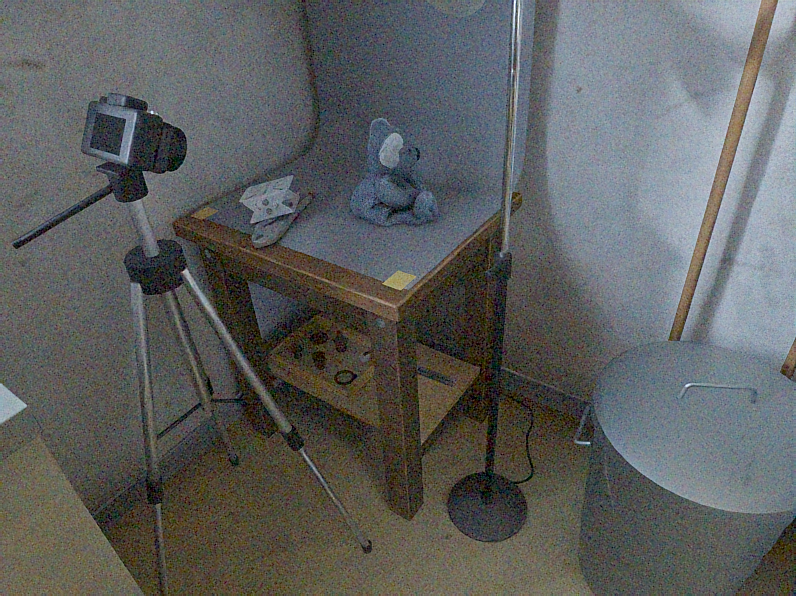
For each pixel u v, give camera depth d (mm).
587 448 1542
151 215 1265
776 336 1181
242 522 1416
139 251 891
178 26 1179
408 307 984
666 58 1037
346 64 1396
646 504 929
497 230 1293
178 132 844
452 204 1242
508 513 1370
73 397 1235
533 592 1232
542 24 1136
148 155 759
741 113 945
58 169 1066
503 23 1119
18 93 968
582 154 1229
